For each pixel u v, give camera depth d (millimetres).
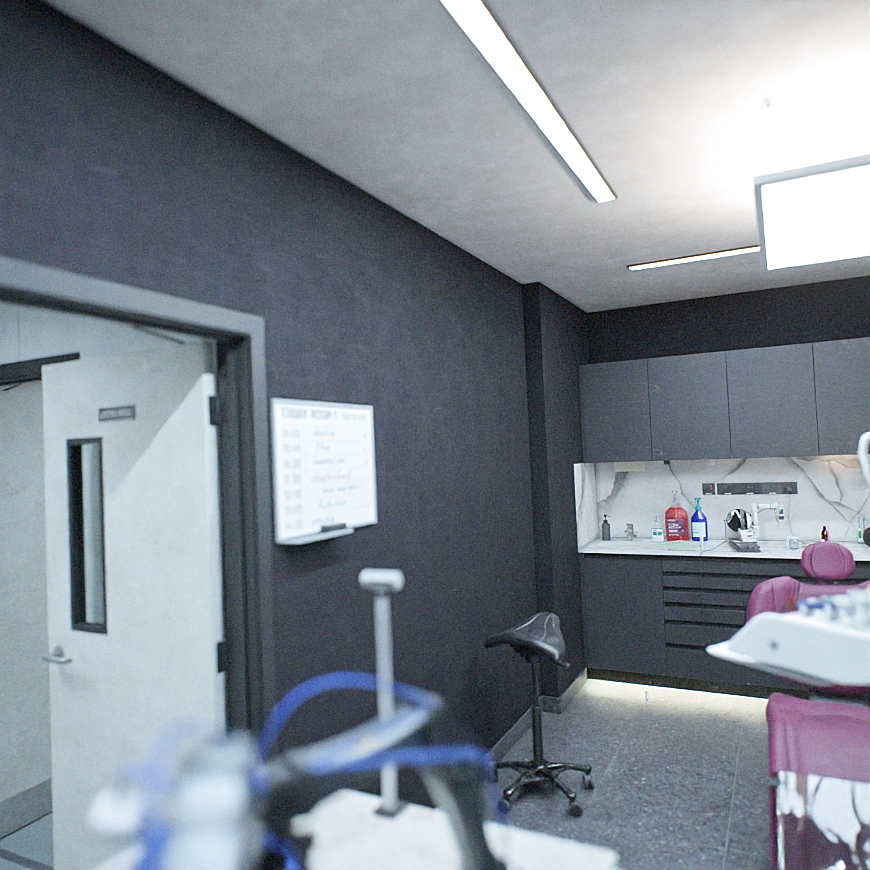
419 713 902
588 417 5172
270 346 2222
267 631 2119
